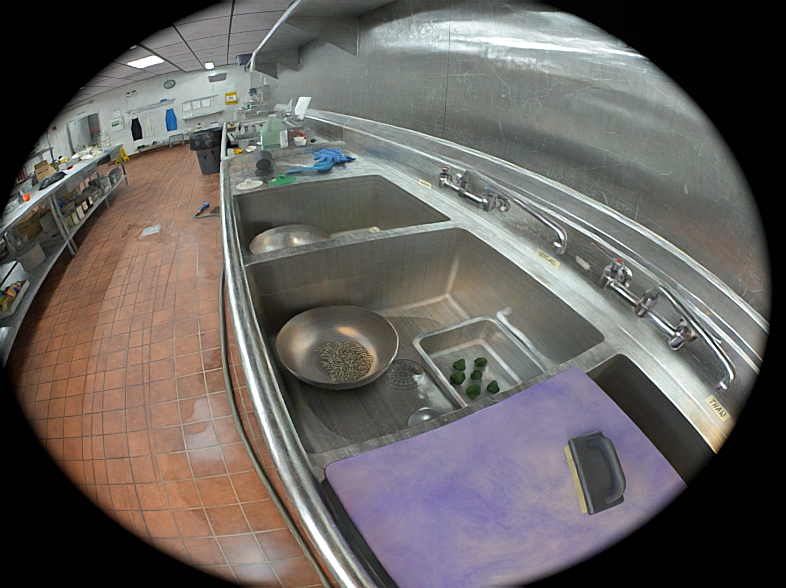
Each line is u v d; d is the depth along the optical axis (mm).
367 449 418
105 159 3325
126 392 1290
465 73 800
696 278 433
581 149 604
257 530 827
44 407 1062
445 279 1122
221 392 1374
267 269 826
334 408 806
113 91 4980
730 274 366
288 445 371
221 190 1123
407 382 882
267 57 2186
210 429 1201
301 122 2612
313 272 891
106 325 1671
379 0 827
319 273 902
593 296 673
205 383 1407
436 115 1038
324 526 275
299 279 889
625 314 595
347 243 875
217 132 3771
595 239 623
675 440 417
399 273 1019
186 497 896
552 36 461
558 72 528
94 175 5819
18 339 1431
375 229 1505
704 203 381
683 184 409
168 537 700
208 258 2311
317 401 822
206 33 2371
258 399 425
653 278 508
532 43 526
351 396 840
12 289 1432
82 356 1432
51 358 1367
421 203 1149
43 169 2311
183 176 4318
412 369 920
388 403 824
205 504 887
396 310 1119
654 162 449
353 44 1276
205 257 2323
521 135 750
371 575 234
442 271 1087
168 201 3411
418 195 1175
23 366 1249
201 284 2046
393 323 1072
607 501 266
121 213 3239
